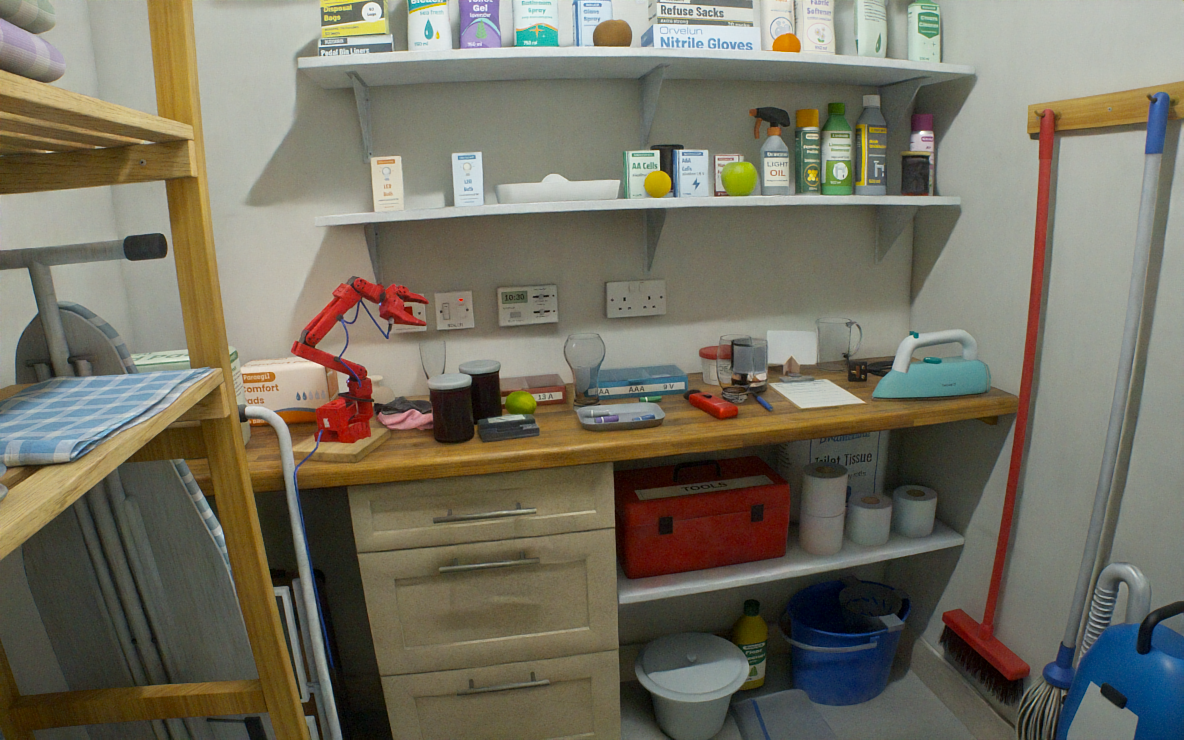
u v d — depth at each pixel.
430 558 1.313
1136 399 1.154
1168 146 1.047
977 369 1.467
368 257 1.573
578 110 1.581
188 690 0.955
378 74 1.356
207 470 1.210
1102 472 1.168
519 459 1.278
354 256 1.567
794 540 1.720
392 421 1.429
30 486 0.466
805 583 2.007
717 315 1.760
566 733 1.478
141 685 0.997
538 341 1.692
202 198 0.803
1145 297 1.120
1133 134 1.109
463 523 1.317
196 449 0.868
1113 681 0.976
